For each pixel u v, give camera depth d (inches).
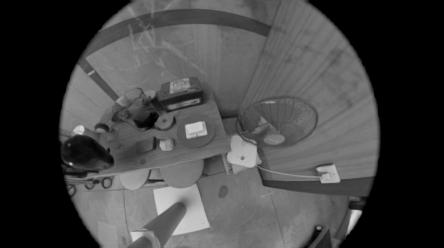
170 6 5.15
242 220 23.62
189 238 18.98
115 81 11.15
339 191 6.07
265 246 18.30
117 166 9.16
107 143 10.38
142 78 14.25
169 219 13.65
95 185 18.41
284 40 9.59
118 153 10.09
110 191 19.94
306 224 21.18
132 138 11.76
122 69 10.18
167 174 15.48
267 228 21.98
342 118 5.91
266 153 26.03
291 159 16.56
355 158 4.51
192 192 26.55
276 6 6.05
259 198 27.69
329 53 4.62
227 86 25.27
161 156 11.24
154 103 15.89
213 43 12.96
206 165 32.04
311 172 11.60
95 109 12.57
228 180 30.25
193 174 16.23
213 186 28.77
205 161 32.70
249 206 26.18
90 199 14.60
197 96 14.25
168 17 6.53
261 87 21.32
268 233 20.95
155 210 21.71
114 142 10.78
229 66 18.99
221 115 39.64
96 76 7.57
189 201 24.97
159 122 12.64
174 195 25.15
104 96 11.94
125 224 15.97
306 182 12.52
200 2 5.72
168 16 6.39
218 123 14.87
